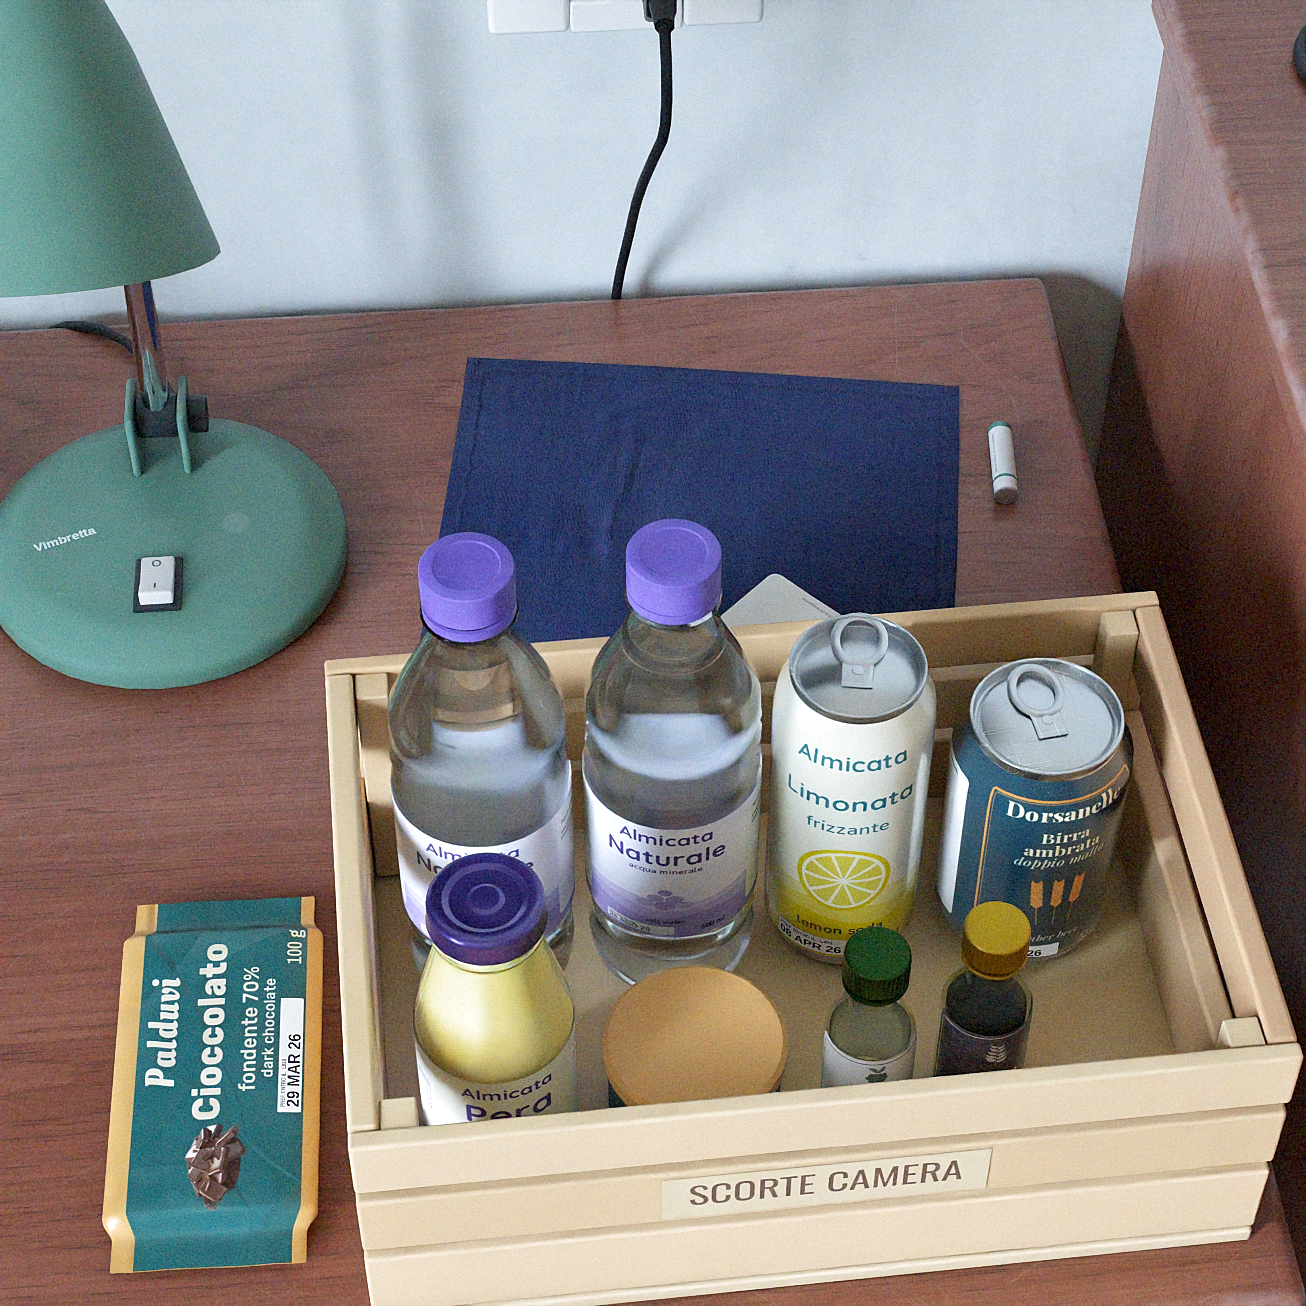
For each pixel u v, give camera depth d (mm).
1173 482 1300
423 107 1285
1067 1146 952
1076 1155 957
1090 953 1088
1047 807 1006
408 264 1352
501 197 1326
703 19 1223
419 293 1365
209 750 1165
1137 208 1361
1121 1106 937
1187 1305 997
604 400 1303
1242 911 967
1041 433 1290
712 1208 955
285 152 1298
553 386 1310
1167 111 1271
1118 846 1120
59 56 876
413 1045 1061
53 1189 1028
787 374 1316
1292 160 1151
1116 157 1337
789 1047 1060
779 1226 969
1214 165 1157
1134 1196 981
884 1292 1000
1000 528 1250
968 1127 936
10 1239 1014
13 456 1281
